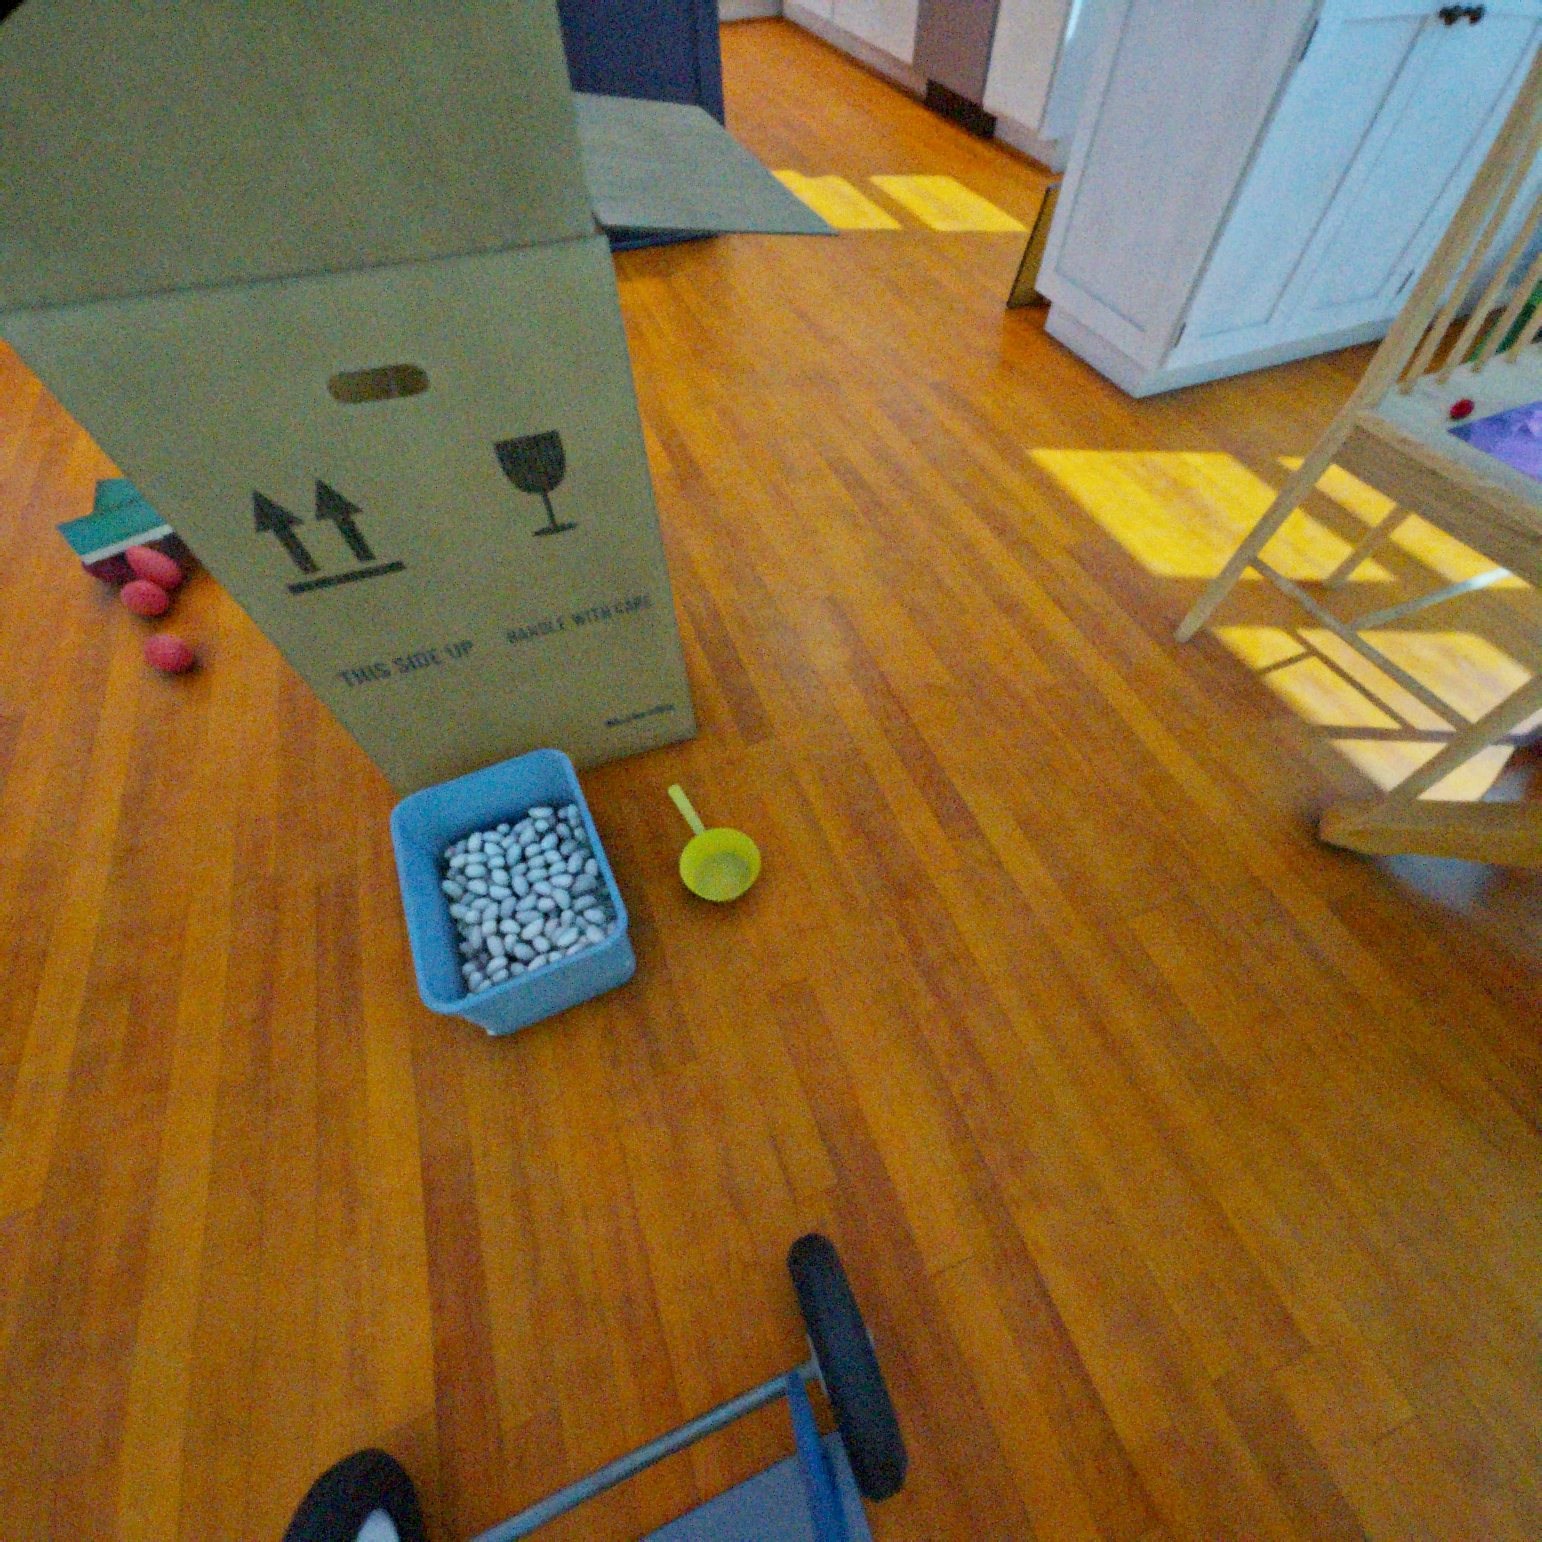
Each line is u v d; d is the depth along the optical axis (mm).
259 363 594
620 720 1099
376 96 492
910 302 2149
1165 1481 688
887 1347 741
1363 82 1340
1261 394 1822
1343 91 1340
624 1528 671
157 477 632
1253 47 1312
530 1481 689
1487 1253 789
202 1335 756
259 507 679
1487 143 1529
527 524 789
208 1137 860
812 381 1881
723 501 1578
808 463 1661
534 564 831
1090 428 1740
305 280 564
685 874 1016
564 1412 716
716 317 2101
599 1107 873
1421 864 1055
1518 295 903
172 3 429
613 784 1146
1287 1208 810
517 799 1015
